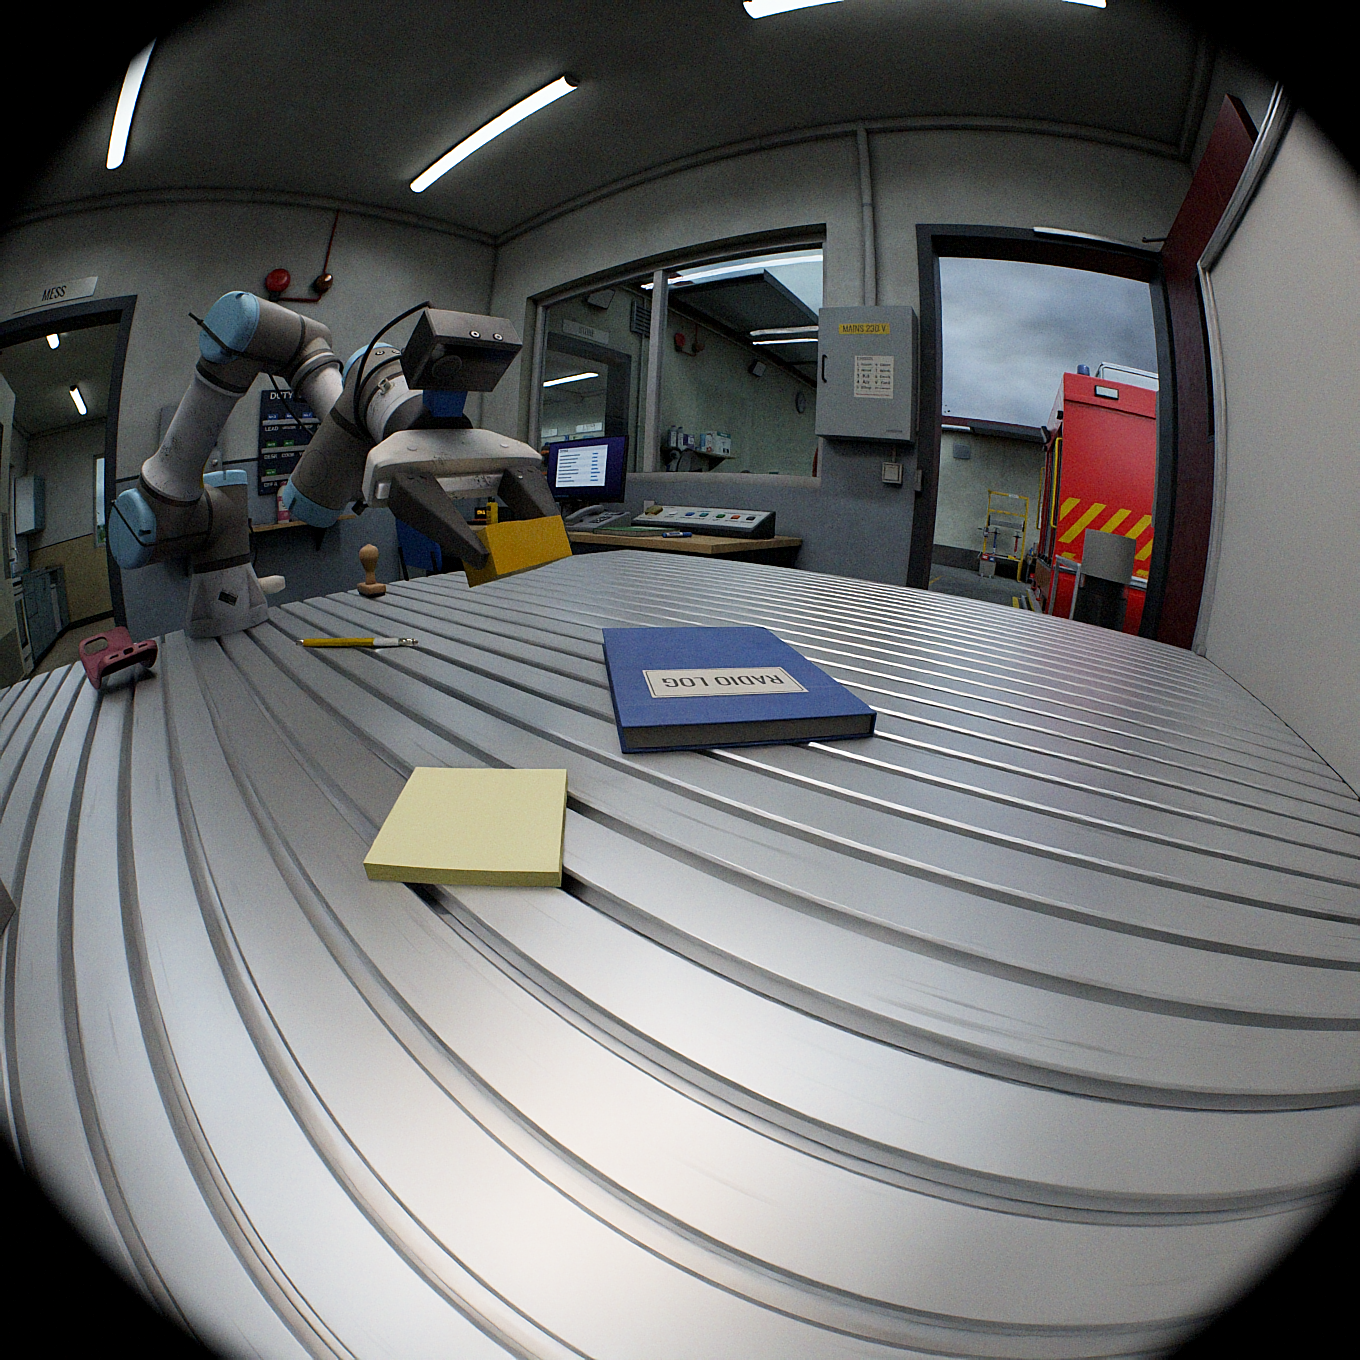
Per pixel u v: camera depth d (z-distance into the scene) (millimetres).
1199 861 166
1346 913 88
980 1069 109
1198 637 633
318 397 405
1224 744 291
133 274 836
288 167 1089
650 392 2423
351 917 144
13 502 1881
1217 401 494
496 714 329
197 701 292
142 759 201
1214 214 441
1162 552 1354
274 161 988
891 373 1622
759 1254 59
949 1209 63
